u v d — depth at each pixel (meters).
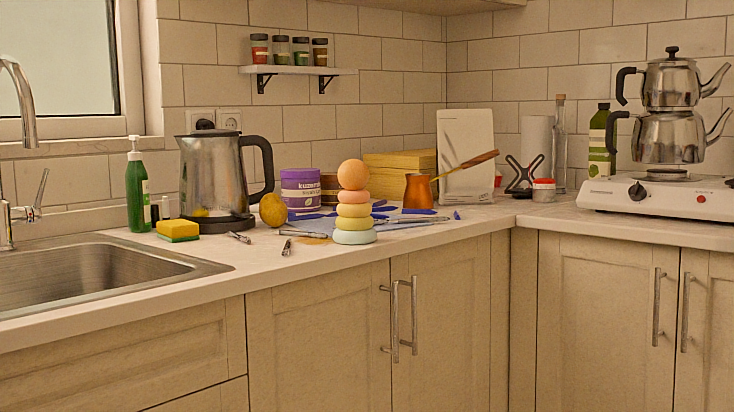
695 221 1.517
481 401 1.698
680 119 1.583
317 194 1.760
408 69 2.275
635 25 1.944
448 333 1.578
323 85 2.007
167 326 1.057
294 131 1.952
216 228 1.467
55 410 0.945
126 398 1.018
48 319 0.889
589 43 2.044
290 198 1.741
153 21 1.641
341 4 2.038
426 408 1.543
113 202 1.588
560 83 2.122
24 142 1.157
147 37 1.668
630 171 2.004
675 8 1.865
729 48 1.784
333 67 1.924
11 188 1.427
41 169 1.467
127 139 1.599
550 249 1.648
